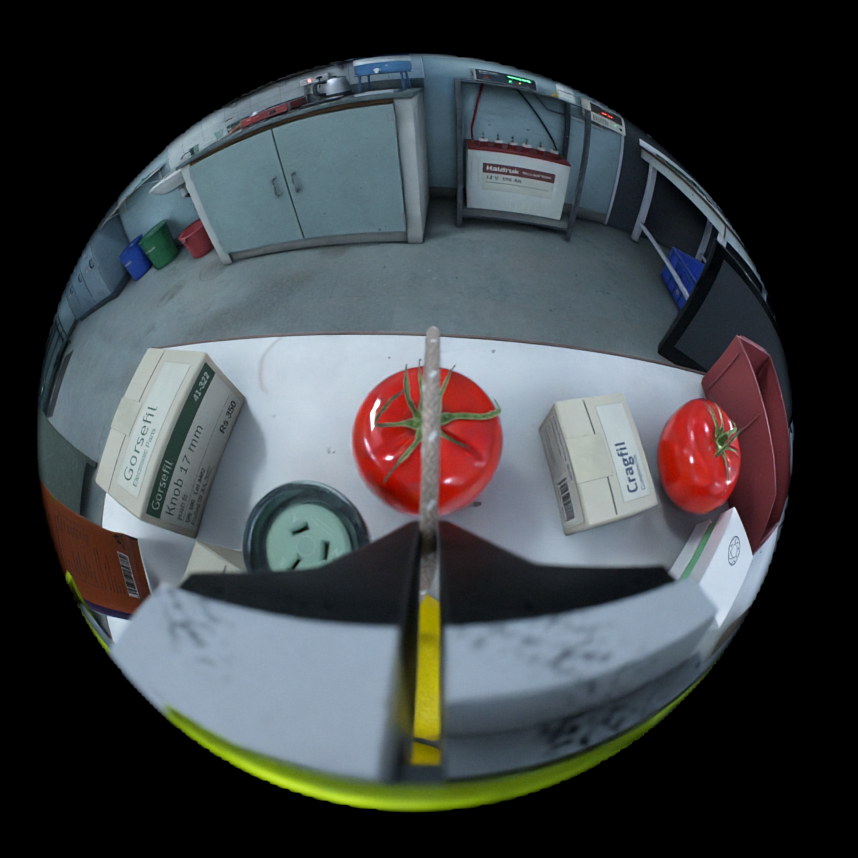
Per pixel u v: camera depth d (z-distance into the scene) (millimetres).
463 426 148
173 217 1537
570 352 230
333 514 128
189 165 803
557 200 1282
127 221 1305
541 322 1198
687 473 140
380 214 1270
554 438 181
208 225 1244
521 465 198
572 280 1300
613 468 158
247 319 1308
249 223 1270
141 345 1355
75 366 1471
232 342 255
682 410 155
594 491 154
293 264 1442
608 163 1093
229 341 256
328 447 210
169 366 174
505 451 203
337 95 774
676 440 150
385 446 146
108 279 1481
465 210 1427
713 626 99
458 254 1385
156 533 190
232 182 1007
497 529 184
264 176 1019
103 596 97
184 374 169
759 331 547
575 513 161
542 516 185
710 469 129
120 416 163
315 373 234
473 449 146
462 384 157
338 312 1270
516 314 1218
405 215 1268
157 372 174
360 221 1309
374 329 1219
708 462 130
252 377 237
